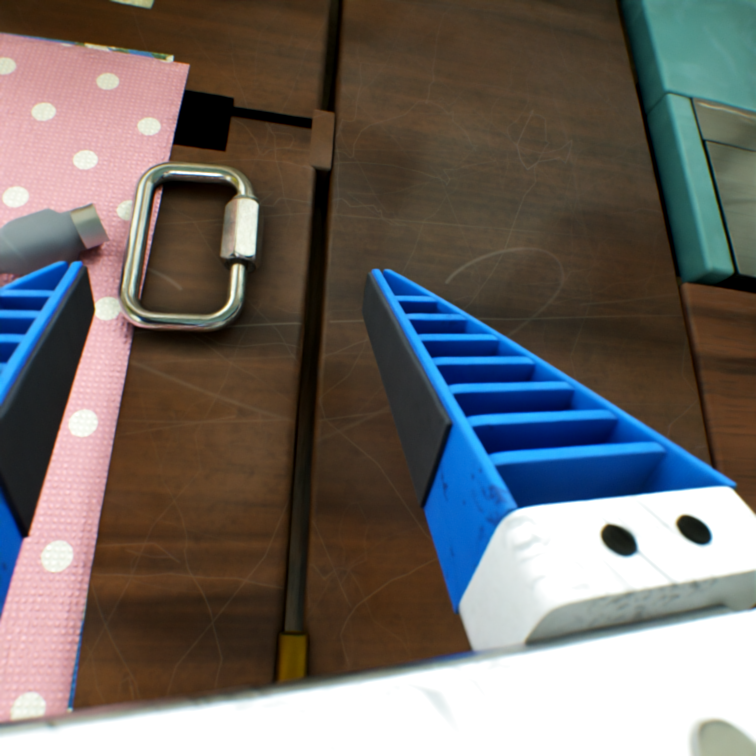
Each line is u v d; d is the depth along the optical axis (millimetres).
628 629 60
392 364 104
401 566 126
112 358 128
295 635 114
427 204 164
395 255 155
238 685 111
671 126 198
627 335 163
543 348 155
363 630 120
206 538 120
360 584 123
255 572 120
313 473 130
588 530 61
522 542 60
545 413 81
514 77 191
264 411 132
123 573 114
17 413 71
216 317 131
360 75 176
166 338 133
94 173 143
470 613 72
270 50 172
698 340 168
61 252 125
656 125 206
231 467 126
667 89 203
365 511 129
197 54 165
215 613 115
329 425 134
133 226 135
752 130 205
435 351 99
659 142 204
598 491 80
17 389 72
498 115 183
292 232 151
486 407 87
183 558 117
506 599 62
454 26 194
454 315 107
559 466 73
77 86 151
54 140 144
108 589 112
